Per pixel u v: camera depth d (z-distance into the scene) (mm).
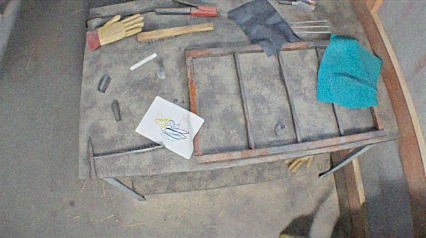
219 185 1633
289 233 1666
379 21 1185
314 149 1032
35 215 1735
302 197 1788
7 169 1854
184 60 1177
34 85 2115
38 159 1889
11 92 2097
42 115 2017
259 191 1810
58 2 2447
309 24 1247
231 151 1038
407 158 1037
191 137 1037
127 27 1220
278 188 1815
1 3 2513
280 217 1744
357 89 1122
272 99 1110
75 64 2176
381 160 1311
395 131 1052
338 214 1734
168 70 1161
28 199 1776
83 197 1795
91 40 1196
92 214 1754
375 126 1060
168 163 1023
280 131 1029
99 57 1191
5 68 2188
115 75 1157
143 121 1081
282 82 1137
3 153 1900
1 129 1974
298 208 1762
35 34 2312
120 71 1163
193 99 1084
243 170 1663
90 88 1137
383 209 1282
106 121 1083
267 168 1665
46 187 1814
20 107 2044
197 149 1016
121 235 1707
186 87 1132
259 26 1218
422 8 871
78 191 1810
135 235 1709
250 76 1147
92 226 1724
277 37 1174
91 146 1030
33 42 2279
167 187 1630
